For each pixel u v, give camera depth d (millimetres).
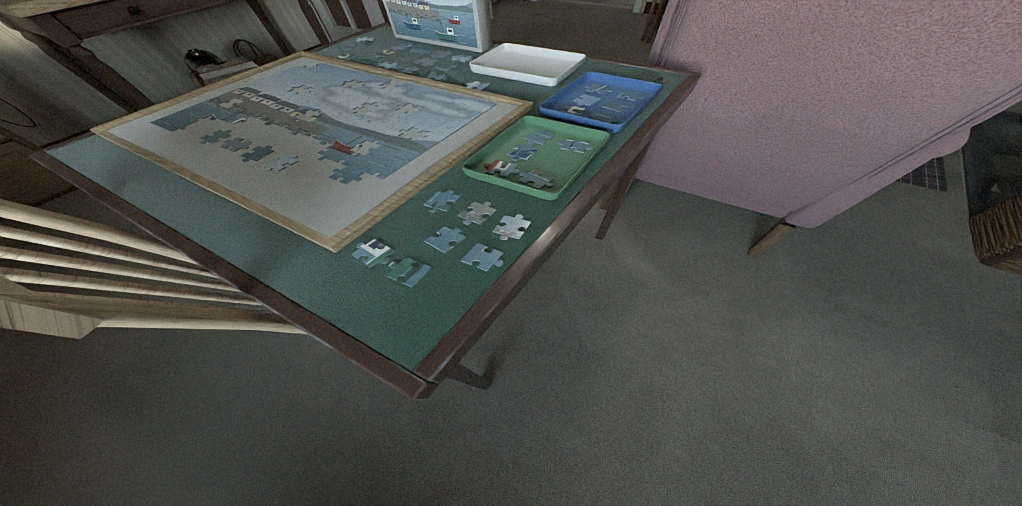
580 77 606
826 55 602
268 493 780
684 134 908
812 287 1074
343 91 627
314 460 819
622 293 1087
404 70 695
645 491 755
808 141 769
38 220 404
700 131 875
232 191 451
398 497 765
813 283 1083
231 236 407
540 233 390
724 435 819
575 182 447
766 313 1022
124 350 1027
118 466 827
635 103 569
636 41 2444
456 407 884
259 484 792
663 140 965
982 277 1073
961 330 964
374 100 599
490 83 645
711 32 653
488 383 861
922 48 531
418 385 283
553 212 412
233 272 369
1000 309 1001
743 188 1003
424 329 317
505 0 3230
